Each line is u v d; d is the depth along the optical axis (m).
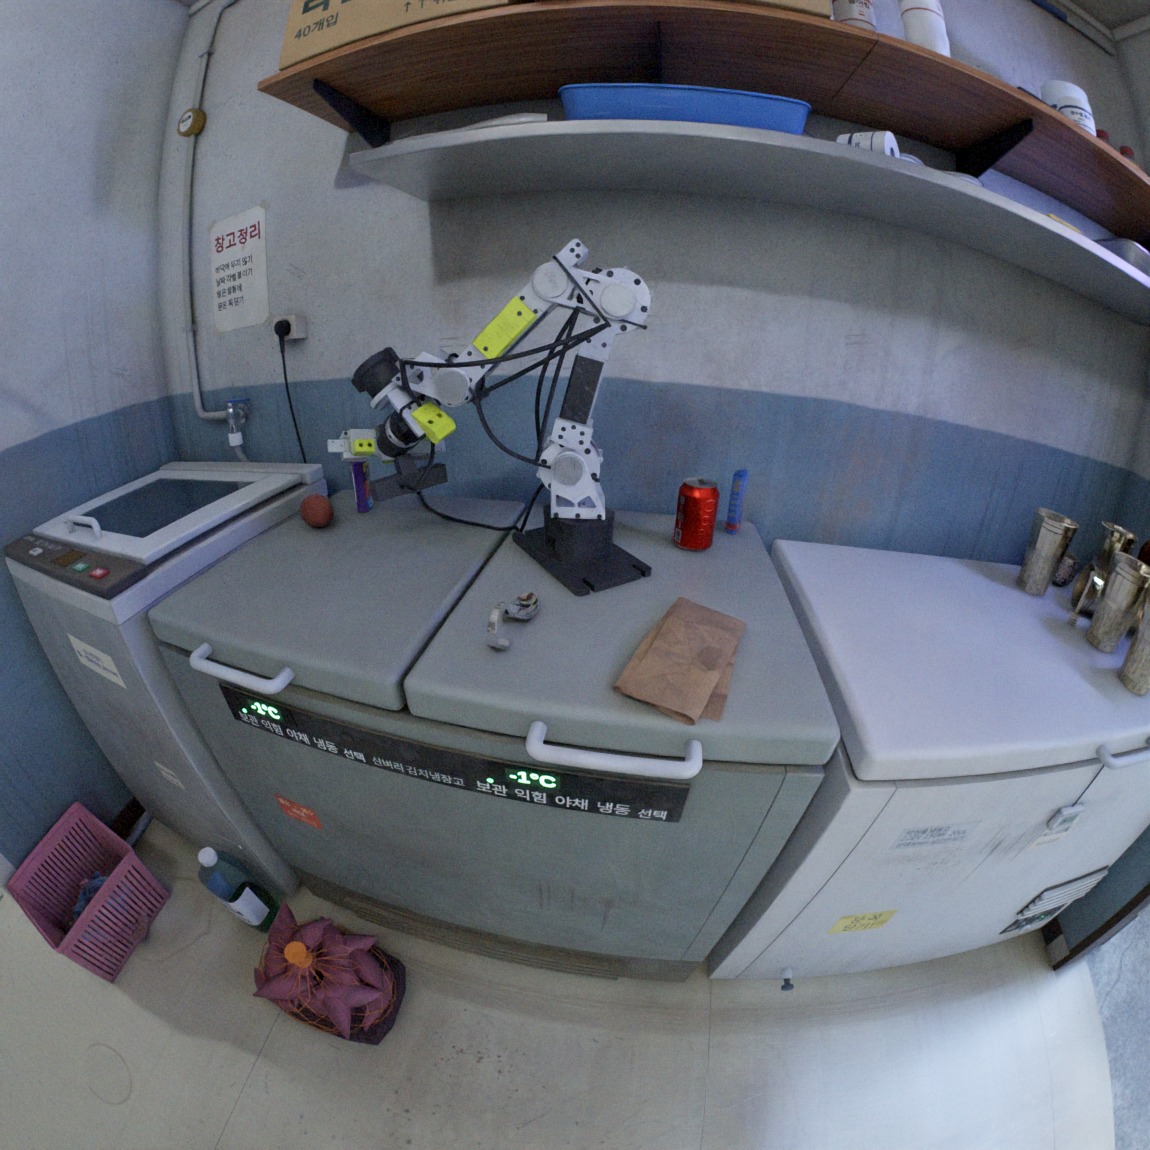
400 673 0.469
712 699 0.437
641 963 0.705
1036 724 0.390
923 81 0.369
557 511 0.651
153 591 0.564
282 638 0.494
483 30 0.422
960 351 0.716
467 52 0.478
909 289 0.693
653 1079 0.559
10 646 0.592
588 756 0.398
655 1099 0.516
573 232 0.768
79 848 0.665
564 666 0.484
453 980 0.756
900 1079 0.429
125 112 0.540
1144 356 0.565
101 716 0.687
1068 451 0.725
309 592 0.592
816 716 0.412
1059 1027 0.327
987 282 0.642
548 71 0.553
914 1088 0.392
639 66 0.526
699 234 0.734
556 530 0.672
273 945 0.635
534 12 0.385
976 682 0.474
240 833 0.720
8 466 0.577
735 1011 0.686
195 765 0.631
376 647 0.495
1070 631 0.554
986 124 0.399
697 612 0.535
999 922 0.562
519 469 0.983
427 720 0.481
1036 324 0.643
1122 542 0.574
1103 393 0.645
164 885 0.774
